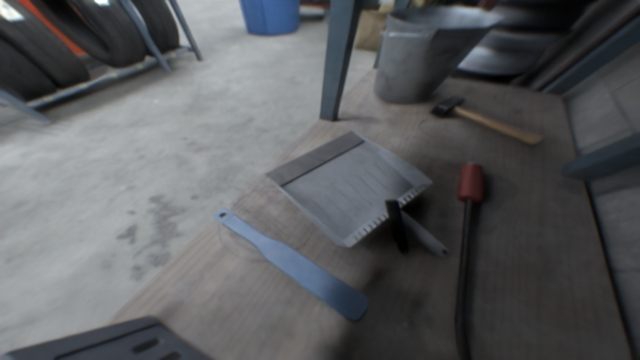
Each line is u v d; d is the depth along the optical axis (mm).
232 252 350
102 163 807
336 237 315
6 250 583
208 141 879
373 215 383
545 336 267
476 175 411
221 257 345
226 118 990
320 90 1148
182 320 289
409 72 536
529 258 331
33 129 973
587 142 507
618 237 351
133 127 962
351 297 249
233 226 316
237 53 1564
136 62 1232
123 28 1030
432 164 472
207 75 1318
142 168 783
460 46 461
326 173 391
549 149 494
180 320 289
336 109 561
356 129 565
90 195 704
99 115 1039
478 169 422
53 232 616
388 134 547
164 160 809
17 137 935
